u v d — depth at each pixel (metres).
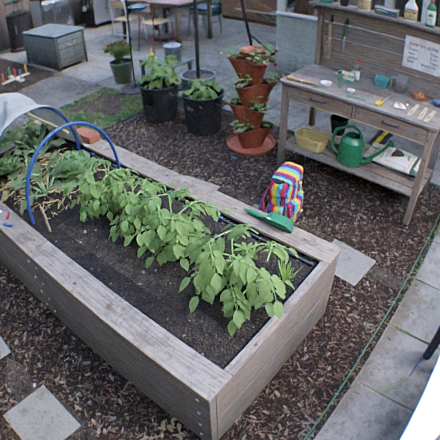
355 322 2.244
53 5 7.121
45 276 2.003
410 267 2.555
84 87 5.169
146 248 1.960
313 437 1.728
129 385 1.977
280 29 4.659
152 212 1.864
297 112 4.372
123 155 2.741
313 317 2.127
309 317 2.054
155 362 1.538
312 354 2.097
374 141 3.847
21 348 2.132
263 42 6.569
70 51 5.752
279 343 1.808
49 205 2.378
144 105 4.145
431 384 1.122
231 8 7.851
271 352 1.768
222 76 5.270
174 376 1.486
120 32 7.467
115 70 5.030
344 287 2.444
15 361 2.060
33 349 2.131
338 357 2.071
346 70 3.131
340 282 2.487
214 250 1.612
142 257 2.036
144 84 4.218
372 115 2.650
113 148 2.516
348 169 3.035
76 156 2.552
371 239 2.781
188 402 1.571
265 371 1.828
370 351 2.084
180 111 4.441
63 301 2.011
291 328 1.862
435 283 2.428
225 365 1.557
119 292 1.862
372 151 3.103
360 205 3.083
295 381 1.976
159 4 6.100
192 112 3.835
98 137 2.902
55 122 2.730
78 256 2.043
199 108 3.781
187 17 8.268
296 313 1.820
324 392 1.915
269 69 5.476
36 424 1.770
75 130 2.756
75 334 2.222
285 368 2.039
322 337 2.178
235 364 1.518
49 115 2.646
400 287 2.426
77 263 2.005
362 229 2.866
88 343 2.129
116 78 5.123
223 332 1.676
